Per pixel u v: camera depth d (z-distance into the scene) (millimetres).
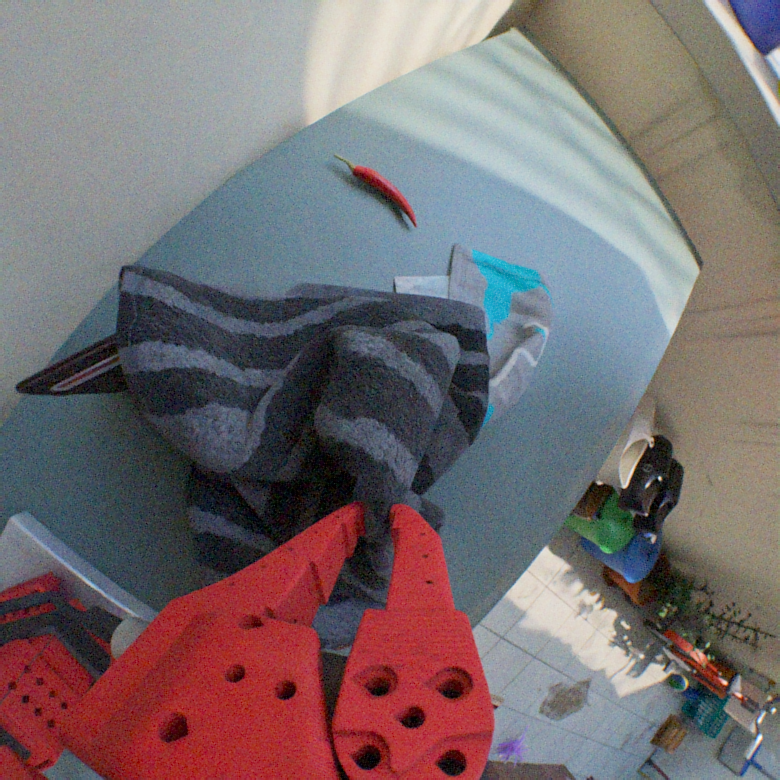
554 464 276
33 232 122
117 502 188
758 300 369
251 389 148
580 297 285
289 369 135
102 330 187
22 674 83
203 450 115
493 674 1234
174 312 125
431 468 203
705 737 1636
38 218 120
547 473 274
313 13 145
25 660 88
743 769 1302
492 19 275
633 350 305
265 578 73
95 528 182
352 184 232
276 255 219
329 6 146
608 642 1438
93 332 185
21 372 180
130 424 192
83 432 182
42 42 66
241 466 118
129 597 181
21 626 104
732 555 854
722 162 291
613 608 1431
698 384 583
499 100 269
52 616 115
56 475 175
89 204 144
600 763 1517
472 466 255
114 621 55
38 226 123
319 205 226
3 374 164
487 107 265
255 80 166
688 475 806
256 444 121
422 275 245
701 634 1737
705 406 602
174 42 105
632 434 618
